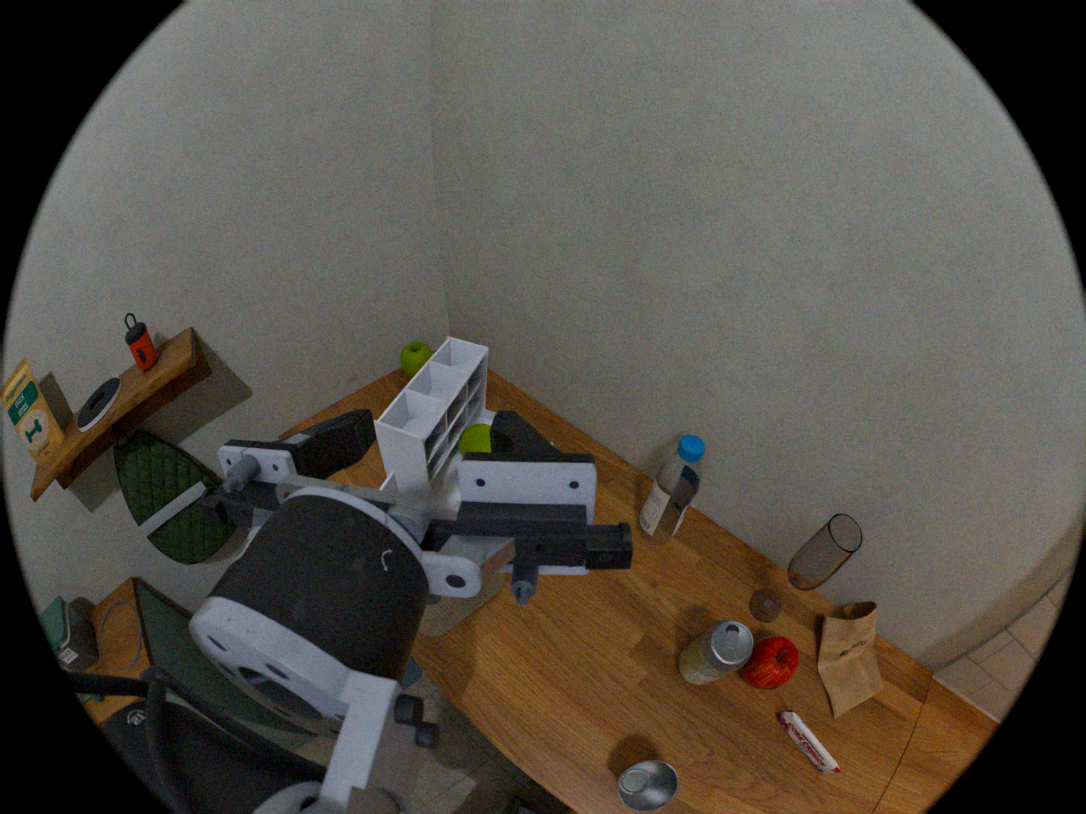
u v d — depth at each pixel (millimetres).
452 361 622
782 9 172
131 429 417
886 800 175
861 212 256
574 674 433
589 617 493
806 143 259
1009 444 197
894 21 91
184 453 544
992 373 201
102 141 152
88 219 208
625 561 114
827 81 200
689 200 390
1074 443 101
